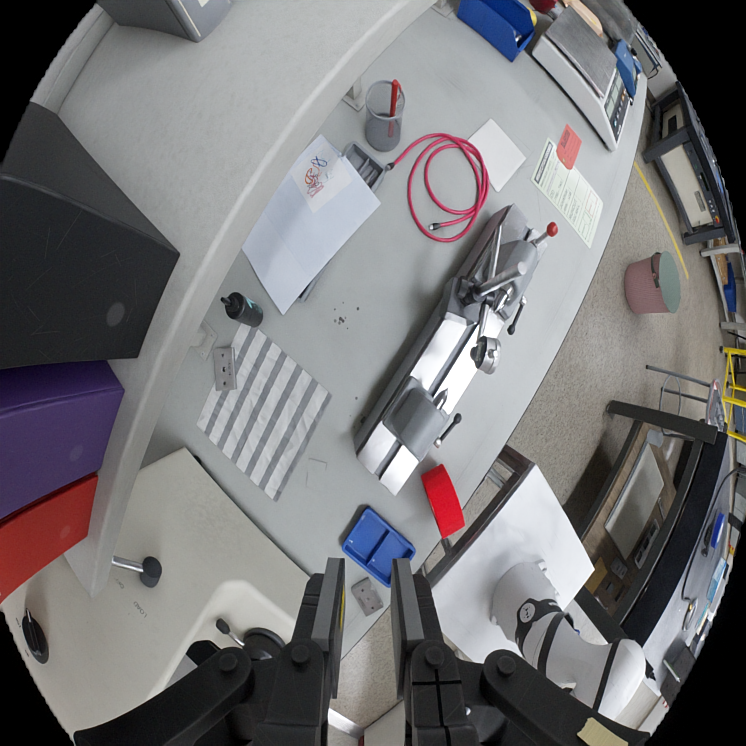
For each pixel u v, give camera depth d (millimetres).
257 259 559
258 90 107
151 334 118
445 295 467
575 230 545
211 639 472
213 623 452
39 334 56
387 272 569
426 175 543
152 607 292
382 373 586
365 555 615
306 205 533
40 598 145
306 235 537
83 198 59
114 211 77
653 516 1128
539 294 562
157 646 258
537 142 531
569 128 520
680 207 1121
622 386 1409
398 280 570
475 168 538
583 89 442
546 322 567
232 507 578
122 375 120
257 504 617
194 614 339
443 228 558
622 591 1149
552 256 554
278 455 605
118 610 245
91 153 110
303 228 535
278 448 604
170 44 103
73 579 211
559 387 1424
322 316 580
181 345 130
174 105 108
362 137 546
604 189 531
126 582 282
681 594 517
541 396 1431
